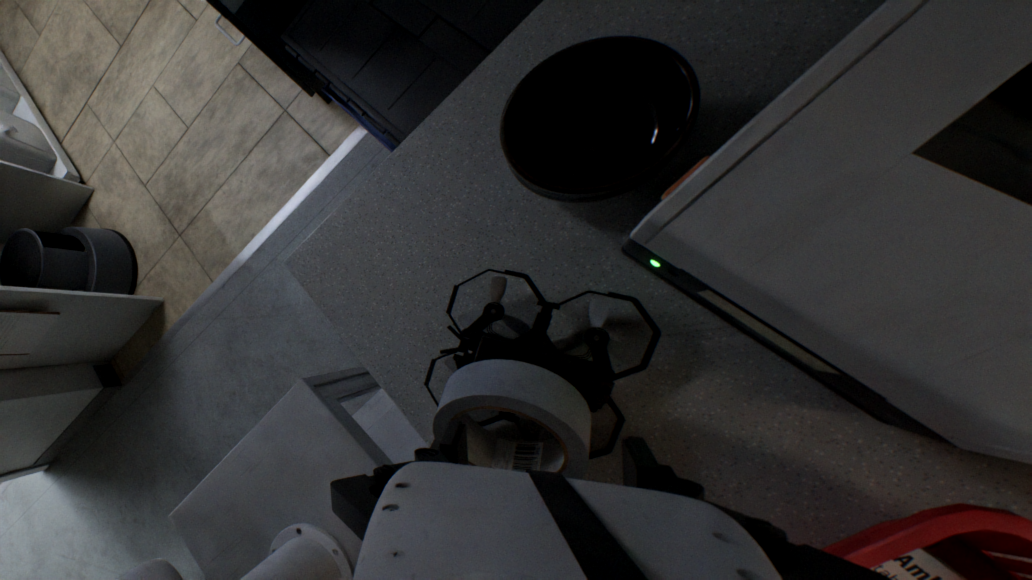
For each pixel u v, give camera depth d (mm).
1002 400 215
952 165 270
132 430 2013
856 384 283
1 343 1524
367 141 1478
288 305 1613
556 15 439
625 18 411
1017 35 203
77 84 2321
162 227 1960
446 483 167
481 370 396
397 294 512
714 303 337
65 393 1836
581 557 102
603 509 141
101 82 2218
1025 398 210
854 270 236
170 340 1911
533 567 115
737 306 311
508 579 95
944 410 235
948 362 223
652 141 383
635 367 386
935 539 265
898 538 273
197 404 1819
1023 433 214
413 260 504
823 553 140
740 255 265
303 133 1607
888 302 231
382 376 517
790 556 140
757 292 270
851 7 339
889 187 221
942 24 214
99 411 2136
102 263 1898
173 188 1934
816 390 341
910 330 229
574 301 423
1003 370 212
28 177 1969
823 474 338
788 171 242
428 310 493
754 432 358
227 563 741
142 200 2033
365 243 534
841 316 244
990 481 299
